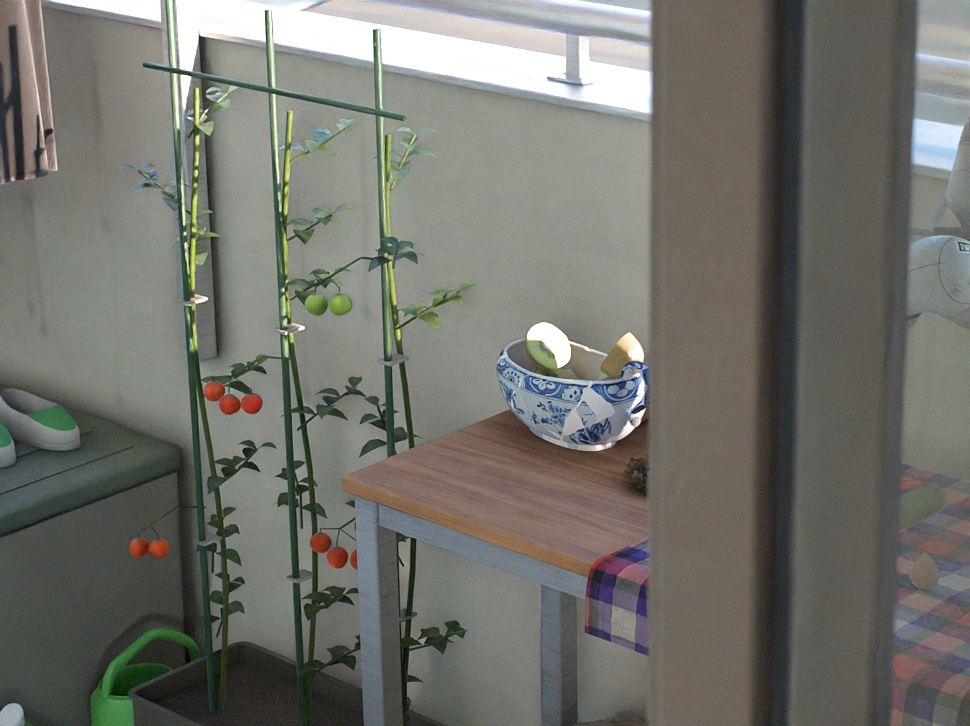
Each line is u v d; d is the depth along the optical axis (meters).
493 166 3.168
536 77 3.142
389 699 2.893
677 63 0.926
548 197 3.115
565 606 3.107
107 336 3.839
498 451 2.876
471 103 3.166
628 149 3.003
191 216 3.264
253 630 3.775
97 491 3.636
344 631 3.623
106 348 3.849
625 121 2.994
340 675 3.656
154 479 3.724
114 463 3.680
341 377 3.480
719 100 0.917
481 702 3.453
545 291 3.161
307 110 3.385
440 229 3.265
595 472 2.808
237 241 3.561
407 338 3.364
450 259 3.266
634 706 3.245
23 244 3.931
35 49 3.433
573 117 3.051
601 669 3.270
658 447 1.039
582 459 2.847
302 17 3.537
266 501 3.670
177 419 3.769
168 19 3.171
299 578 3.289
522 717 3.402
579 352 2.971
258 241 3.528
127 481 3.676
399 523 2.788
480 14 3.192
